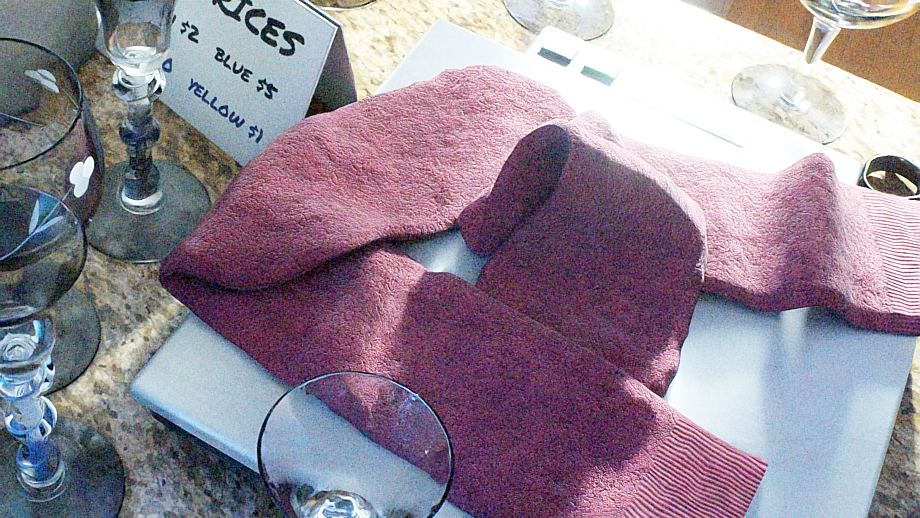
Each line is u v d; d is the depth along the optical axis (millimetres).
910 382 586
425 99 644
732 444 513
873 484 501
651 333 544
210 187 658
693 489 490
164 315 598
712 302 567
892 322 554
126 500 529
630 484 491
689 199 581
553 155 557
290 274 541
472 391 517
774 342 552
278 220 559
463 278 571
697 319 560
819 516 490
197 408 517
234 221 557
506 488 488
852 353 549
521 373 519
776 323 560
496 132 628
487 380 519
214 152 676
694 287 557
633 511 482
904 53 2181
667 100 688
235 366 532
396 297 549
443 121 632
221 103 668
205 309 543
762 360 545
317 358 521
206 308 543
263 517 526
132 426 554
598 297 557
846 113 723
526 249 555
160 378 526
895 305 560
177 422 519
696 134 646
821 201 578
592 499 485
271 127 646
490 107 640
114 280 612
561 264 562
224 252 547
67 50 712
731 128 675
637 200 549
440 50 683
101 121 689
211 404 518
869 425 522
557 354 524
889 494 542
